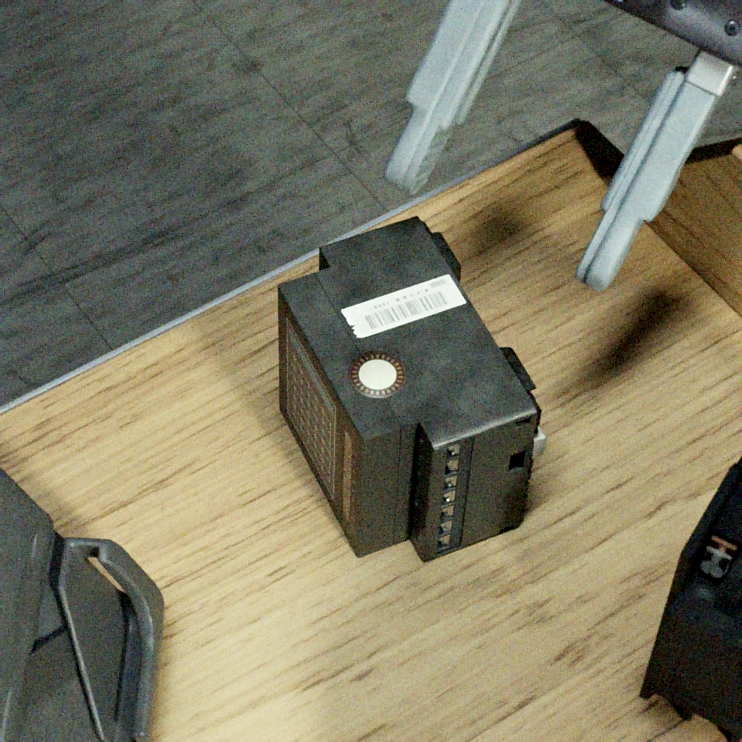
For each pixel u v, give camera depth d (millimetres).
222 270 1862
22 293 1840
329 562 671
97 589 620
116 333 1814
